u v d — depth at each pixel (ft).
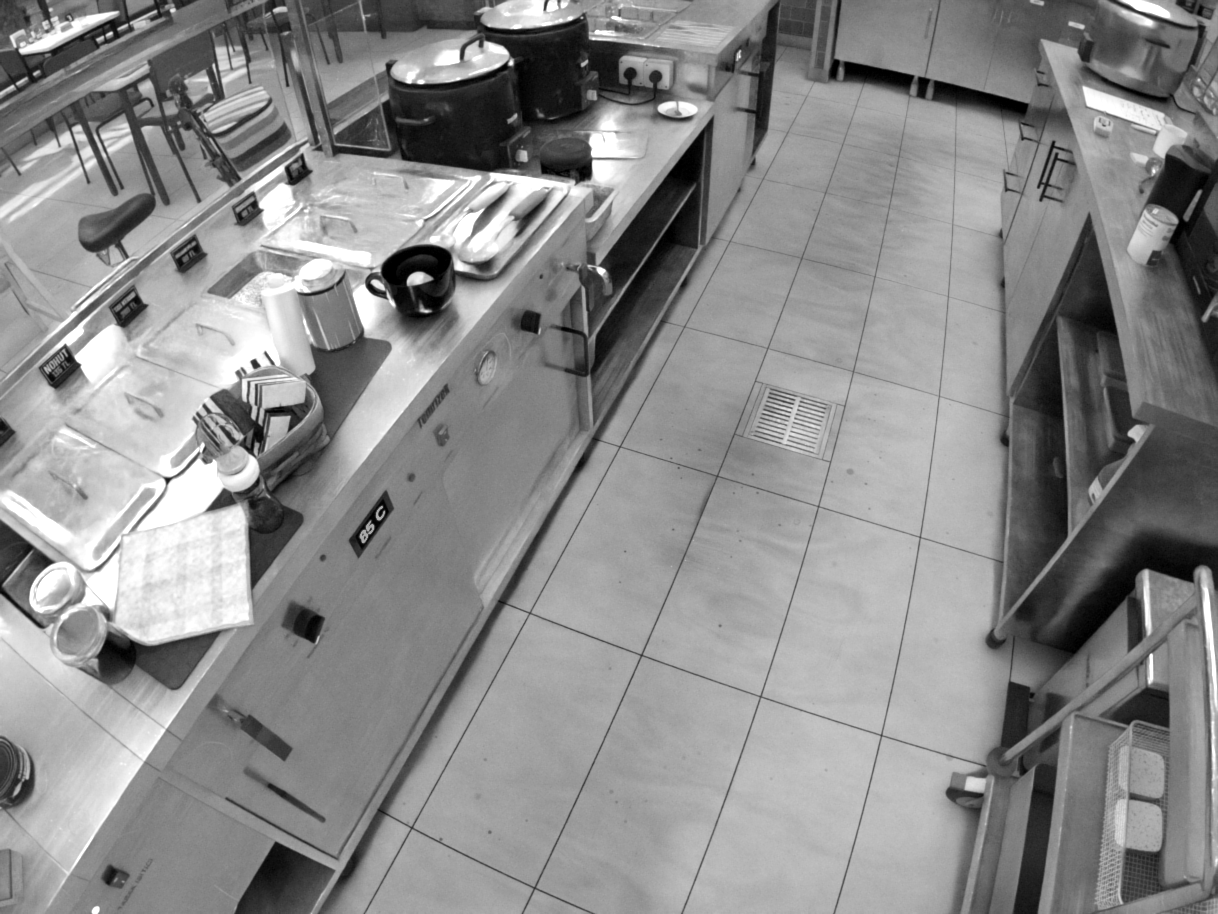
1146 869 2.733
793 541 6.225
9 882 1.769
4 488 3.036
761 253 9.188
